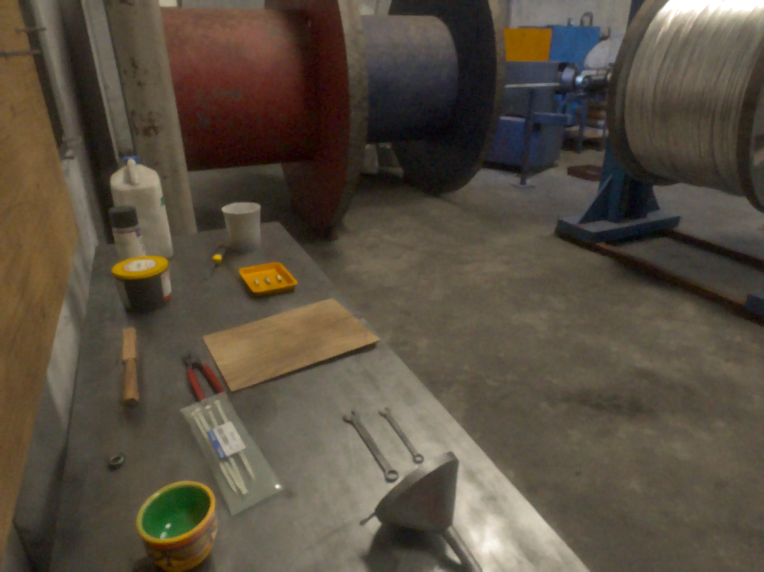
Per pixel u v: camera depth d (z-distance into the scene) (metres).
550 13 9.212
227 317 1.209
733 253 3.746
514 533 0.670
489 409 2.214
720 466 1.908
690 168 3.097
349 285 3.369
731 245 3.996
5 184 0.690
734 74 2.605
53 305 0.828
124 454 0.793
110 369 1.017
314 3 3.415
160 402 0.921
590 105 7.830
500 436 2.061
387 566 0.628
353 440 0.830
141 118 1.759
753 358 2.561
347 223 4.547
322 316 1.181
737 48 2.596
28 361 0.637
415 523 0.630
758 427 2.100
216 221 4.621
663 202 5.092
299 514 0.699
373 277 3.483
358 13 3.581
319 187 4.051
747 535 1.639
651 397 2.283
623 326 2.859
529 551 0.646
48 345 0.747
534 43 8.629
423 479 0.616
